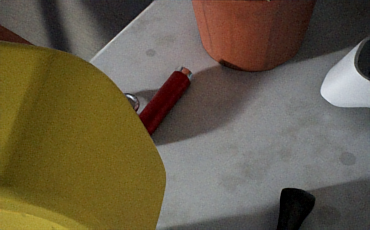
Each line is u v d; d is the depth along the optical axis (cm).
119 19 132.1
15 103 23.0
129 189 25.0
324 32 55.1
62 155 22.4
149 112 49.7
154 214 27.0
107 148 23.8
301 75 52.9
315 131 50.0
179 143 49.9
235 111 51.3
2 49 24.2
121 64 54.2
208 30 51.2
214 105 51.6
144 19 56.7
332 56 53.8
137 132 25.4
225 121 50.8
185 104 51.8
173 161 49.1
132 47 55.1
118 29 134.6
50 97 23.0
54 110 22.9
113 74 53.6
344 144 49.3
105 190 23.7
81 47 148.3
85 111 23.3
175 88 50.9
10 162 22.0
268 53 51.3
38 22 152.6
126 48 55.0
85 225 23.1
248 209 46.8
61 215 22.4
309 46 54.4
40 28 153.9
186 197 47.5
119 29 134.4
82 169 22.8
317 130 50.1
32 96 23.1
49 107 22.9
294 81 52.6
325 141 49.5
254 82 52.7
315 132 50.0
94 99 23.6
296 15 48.7
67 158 22.5
